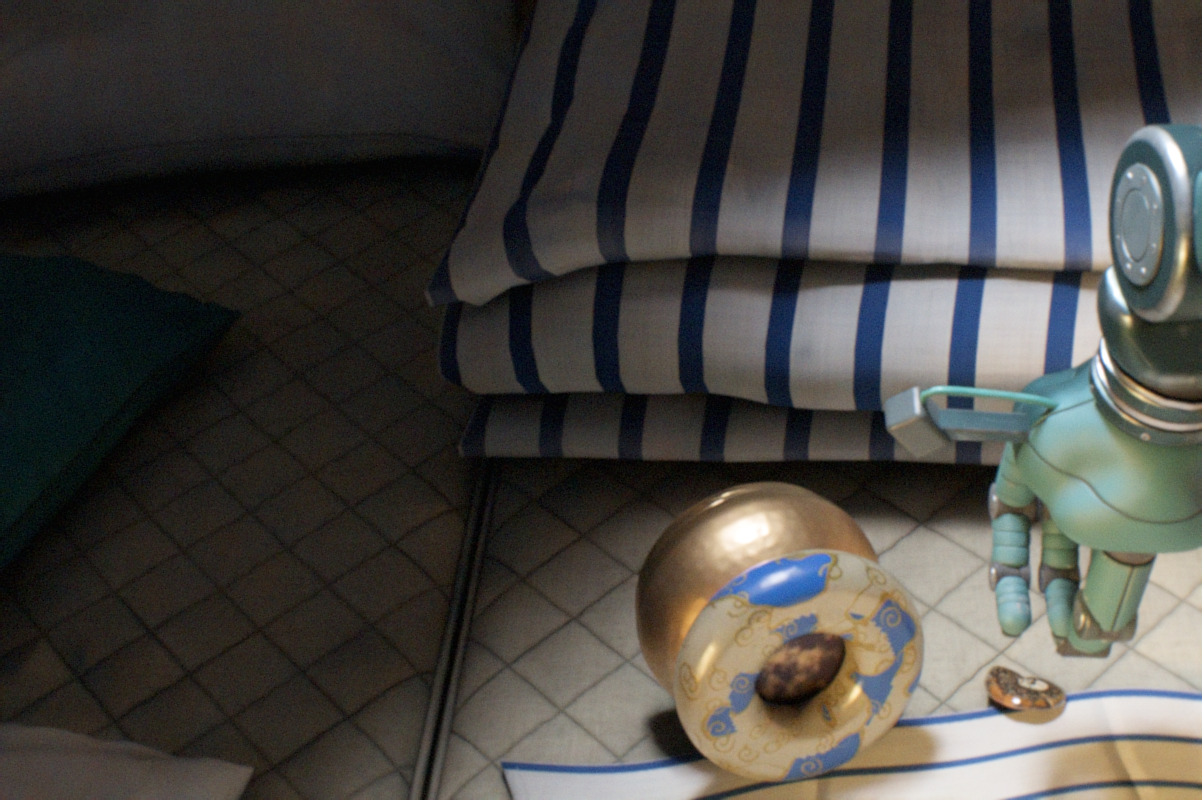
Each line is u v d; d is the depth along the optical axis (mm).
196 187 1515
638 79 1138
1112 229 713
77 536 1178
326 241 1423
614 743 981
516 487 1163
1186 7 1153
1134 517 764
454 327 1098
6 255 1296
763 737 899
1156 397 731
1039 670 984
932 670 992
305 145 1444
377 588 1101
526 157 1123
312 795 982
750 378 1045
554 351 1067
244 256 1422
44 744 916
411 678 1045
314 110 1431
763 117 1089
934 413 787
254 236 1440
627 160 1050
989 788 918
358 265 1391
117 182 1478
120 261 1439
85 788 889
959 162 1052
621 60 1166
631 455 1116
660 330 1046
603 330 1054
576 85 1164
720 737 891
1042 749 932
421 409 1239
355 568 1122
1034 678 965
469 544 1142
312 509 1170
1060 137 1062
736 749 898
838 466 1135
